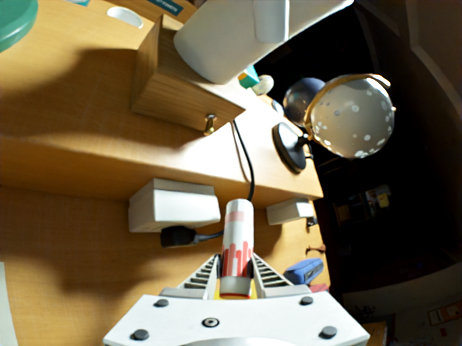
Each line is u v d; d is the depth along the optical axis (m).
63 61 0.113
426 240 3.735
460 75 1.023
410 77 2.639
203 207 0.217
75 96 0.121
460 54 0.828
